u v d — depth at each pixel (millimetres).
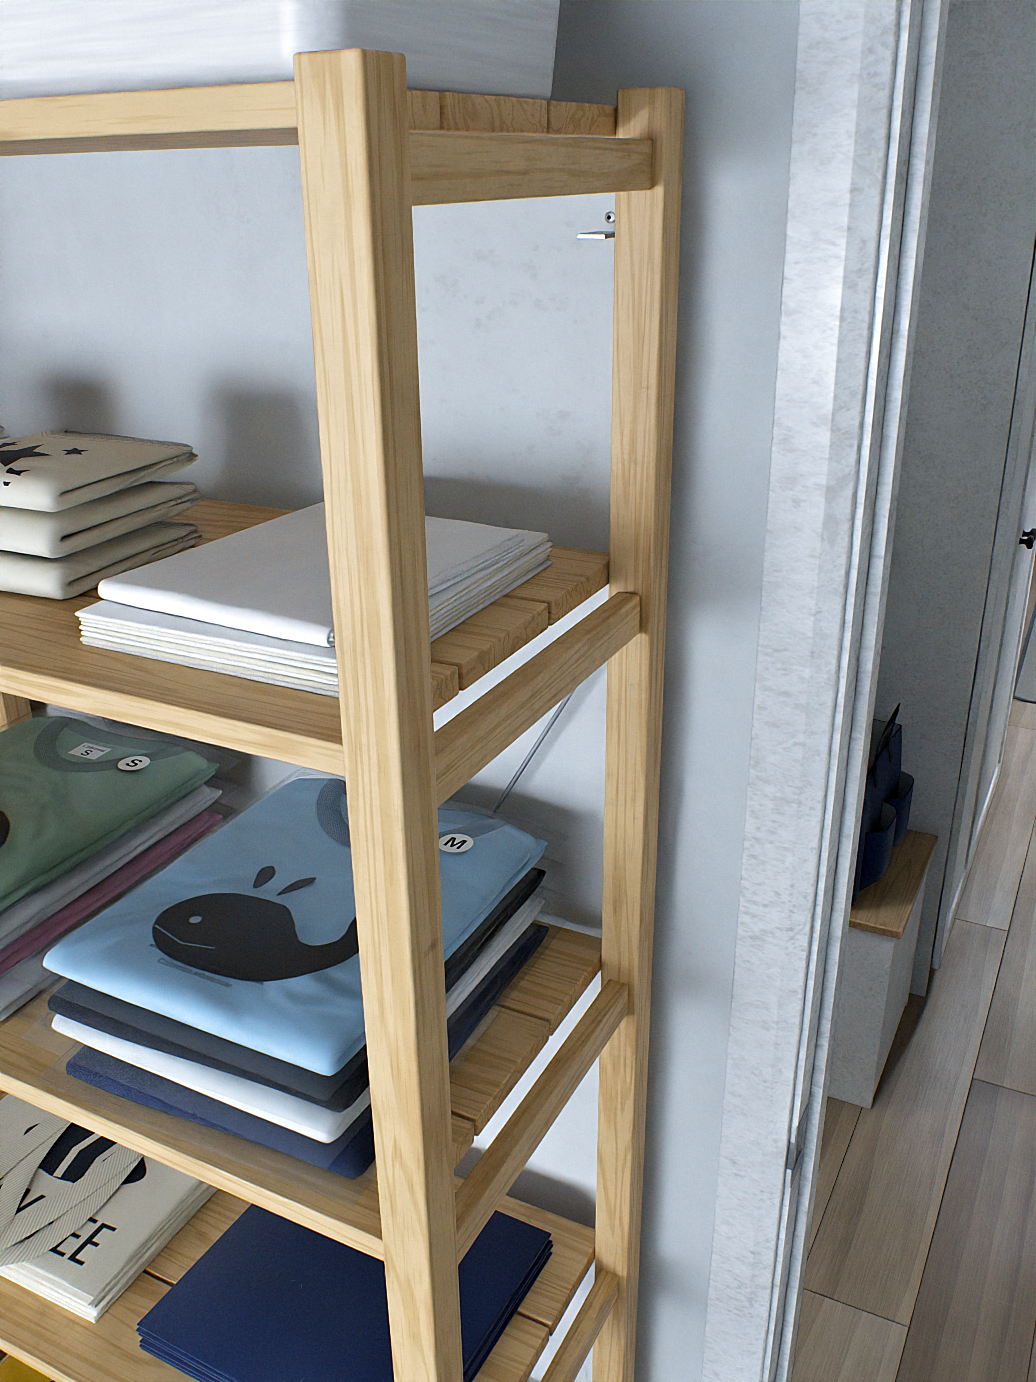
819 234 766
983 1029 2723
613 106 756
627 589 875
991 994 2837
